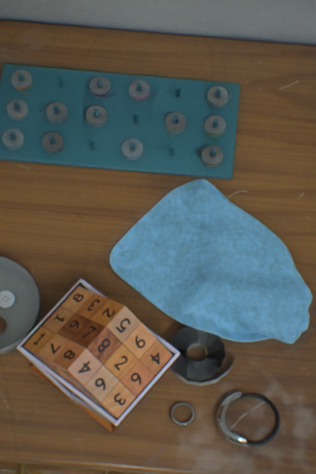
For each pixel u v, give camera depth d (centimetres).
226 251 118.3
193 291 117.5
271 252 118.6
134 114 122.6
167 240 120.9
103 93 124.5
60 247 120.8
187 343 116.3
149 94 125.5
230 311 116.8
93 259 120.4
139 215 122.0
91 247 120.8
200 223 120.6
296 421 115.6
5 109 124.8
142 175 123.3
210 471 114.0
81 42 128.0
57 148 122.5
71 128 124.2
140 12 125.7
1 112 124.7
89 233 121.3
